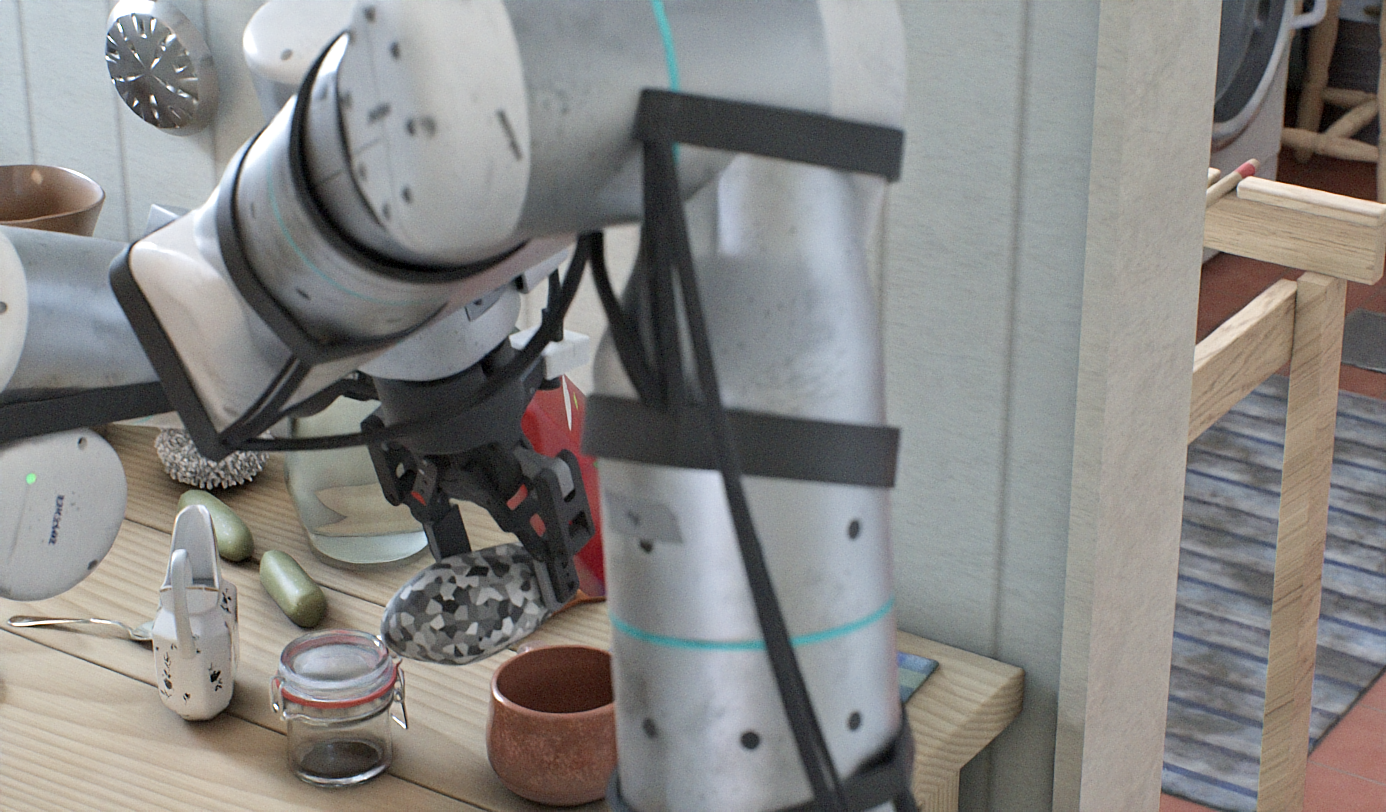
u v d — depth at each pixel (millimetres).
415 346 1537
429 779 1870
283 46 1455
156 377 1618
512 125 995
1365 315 4552
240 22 2184
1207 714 3493
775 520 1043
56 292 1562
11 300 1542
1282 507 2453
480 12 997
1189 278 1937
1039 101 1837
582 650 1875
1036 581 1968
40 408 1573
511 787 1833
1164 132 1847
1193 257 1934
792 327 1039
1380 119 4784
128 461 2274
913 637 2031
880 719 1087
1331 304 2369
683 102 1010
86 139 2319
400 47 996
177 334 1369
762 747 1064
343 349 1280
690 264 982
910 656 2001
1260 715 3491
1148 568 1997
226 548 2114
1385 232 2344
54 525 1605
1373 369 4376
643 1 1017
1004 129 1858
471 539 2159
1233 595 3752
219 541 2120
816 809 1072
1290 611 2488
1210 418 2278
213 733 1919
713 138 1017
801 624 1055
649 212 1015
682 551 1051
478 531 2171
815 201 1048
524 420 1838
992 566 1984
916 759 1891
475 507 2205
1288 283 2380
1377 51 5073
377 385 1589
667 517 1050
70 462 1600
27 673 1987
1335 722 3485
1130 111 1797
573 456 1601
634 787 1098
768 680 1058
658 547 1056
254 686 1972
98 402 1597
